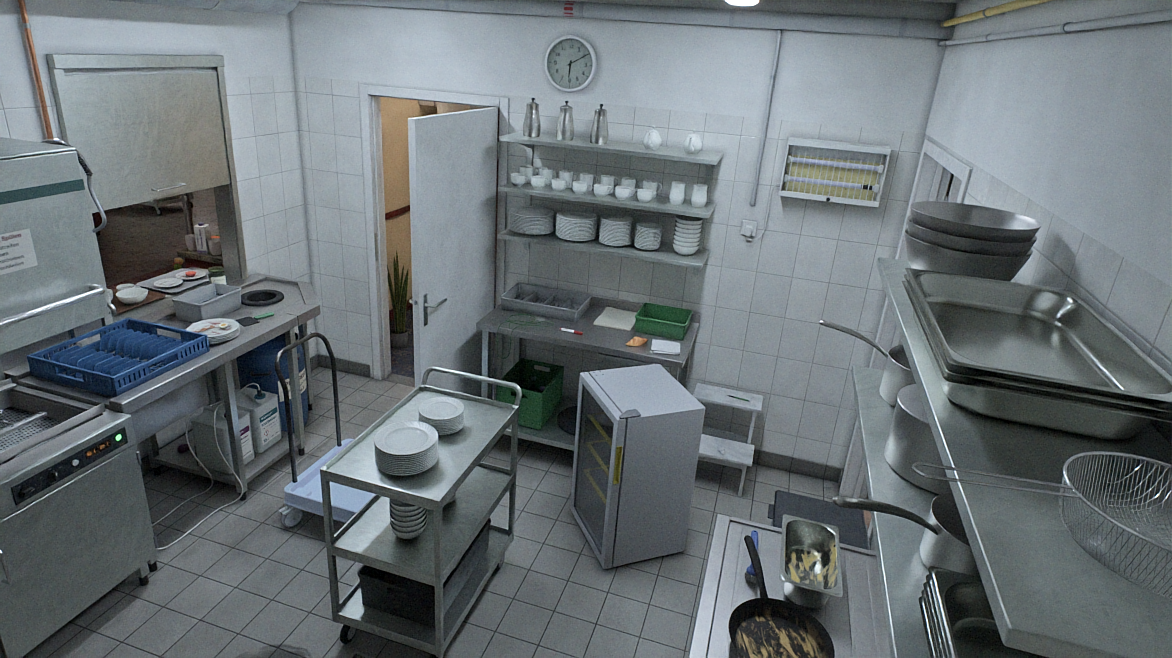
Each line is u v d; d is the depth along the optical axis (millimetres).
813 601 1975
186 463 3725
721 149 3736
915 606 1138
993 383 1021
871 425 1700
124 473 2807
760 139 3657
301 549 3336
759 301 3950
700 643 1851
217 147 3882
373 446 2724
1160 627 674
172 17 3497
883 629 1949
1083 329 1283
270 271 4494
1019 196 1876
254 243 4313
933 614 999
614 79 3788
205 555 3257
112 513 2785
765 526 2330
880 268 1830
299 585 3120
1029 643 660
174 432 3958
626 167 3931
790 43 3461
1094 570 746
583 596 3168
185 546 3304
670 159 3521
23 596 2484
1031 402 1014
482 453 2719
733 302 3999
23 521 2438
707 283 4010
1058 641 651
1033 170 1803
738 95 3618
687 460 3255
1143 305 1166
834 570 2041
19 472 2404
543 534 3550
